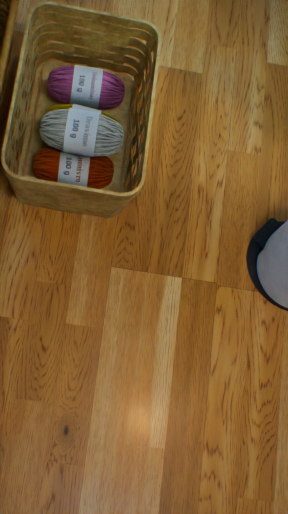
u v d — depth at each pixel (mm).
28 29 1276
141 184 1224
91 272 1340
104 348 1302
